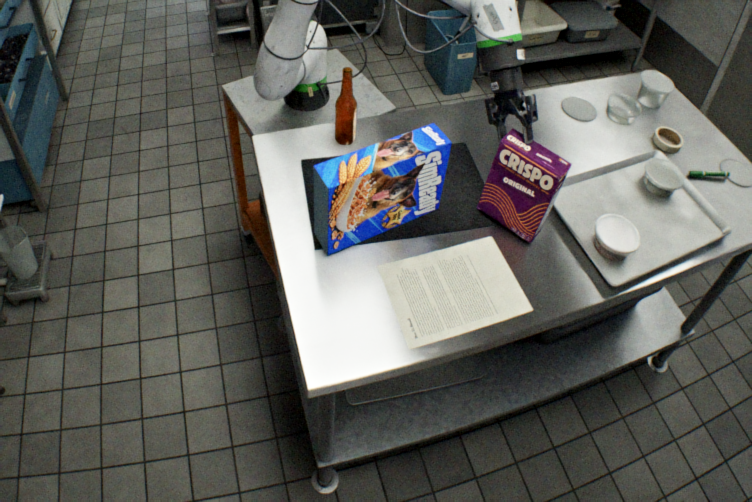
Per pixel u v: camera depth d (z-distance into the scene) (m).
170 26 3.750
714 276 2.145
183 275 2.222
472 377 1.626
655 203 1.326
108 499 1.532
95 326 2.022
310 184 1.394
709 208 1.284
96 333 1.999
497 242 1.253
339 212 1.153
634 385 1.804
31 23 2.731
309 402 1.580
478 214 1.315
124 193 2.567
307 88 1.713
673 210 1.305
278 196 1.368
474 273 1.189
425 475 1.618
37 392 1.794
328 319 1.108
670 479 1.525
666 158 1.424
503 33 1.146
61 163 2.717
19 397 1.772
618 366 1.622
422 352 1.048
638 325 1.732
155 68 3.362
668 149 1.473
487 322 1.094
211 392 1.841
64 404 1.769
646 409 1.728
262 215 2.188
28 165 2.299
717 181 1.384
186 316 2.076
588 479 1.563
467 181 1.399
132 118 2.993
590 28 3.102
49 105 2.849
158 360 1.928
